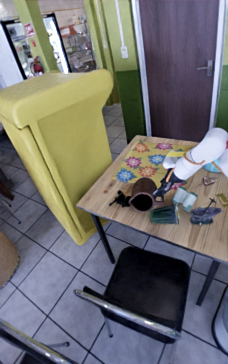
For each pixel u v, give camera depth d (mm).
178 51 1839
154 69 2085
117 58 2145
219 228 779
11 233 2001
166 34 1796
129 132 2751
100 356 1067
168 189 700
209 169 1045
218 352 962
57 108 1077
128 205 955
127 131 2760
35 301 1402
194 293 1231
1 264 1497
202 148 556
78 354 1094
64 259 1644
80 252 1668
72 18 5186
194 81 1939
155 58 2002
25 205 2312
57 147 1193
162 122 2458
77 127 1228
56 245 1774
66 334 1193
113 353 1067
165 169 1140
